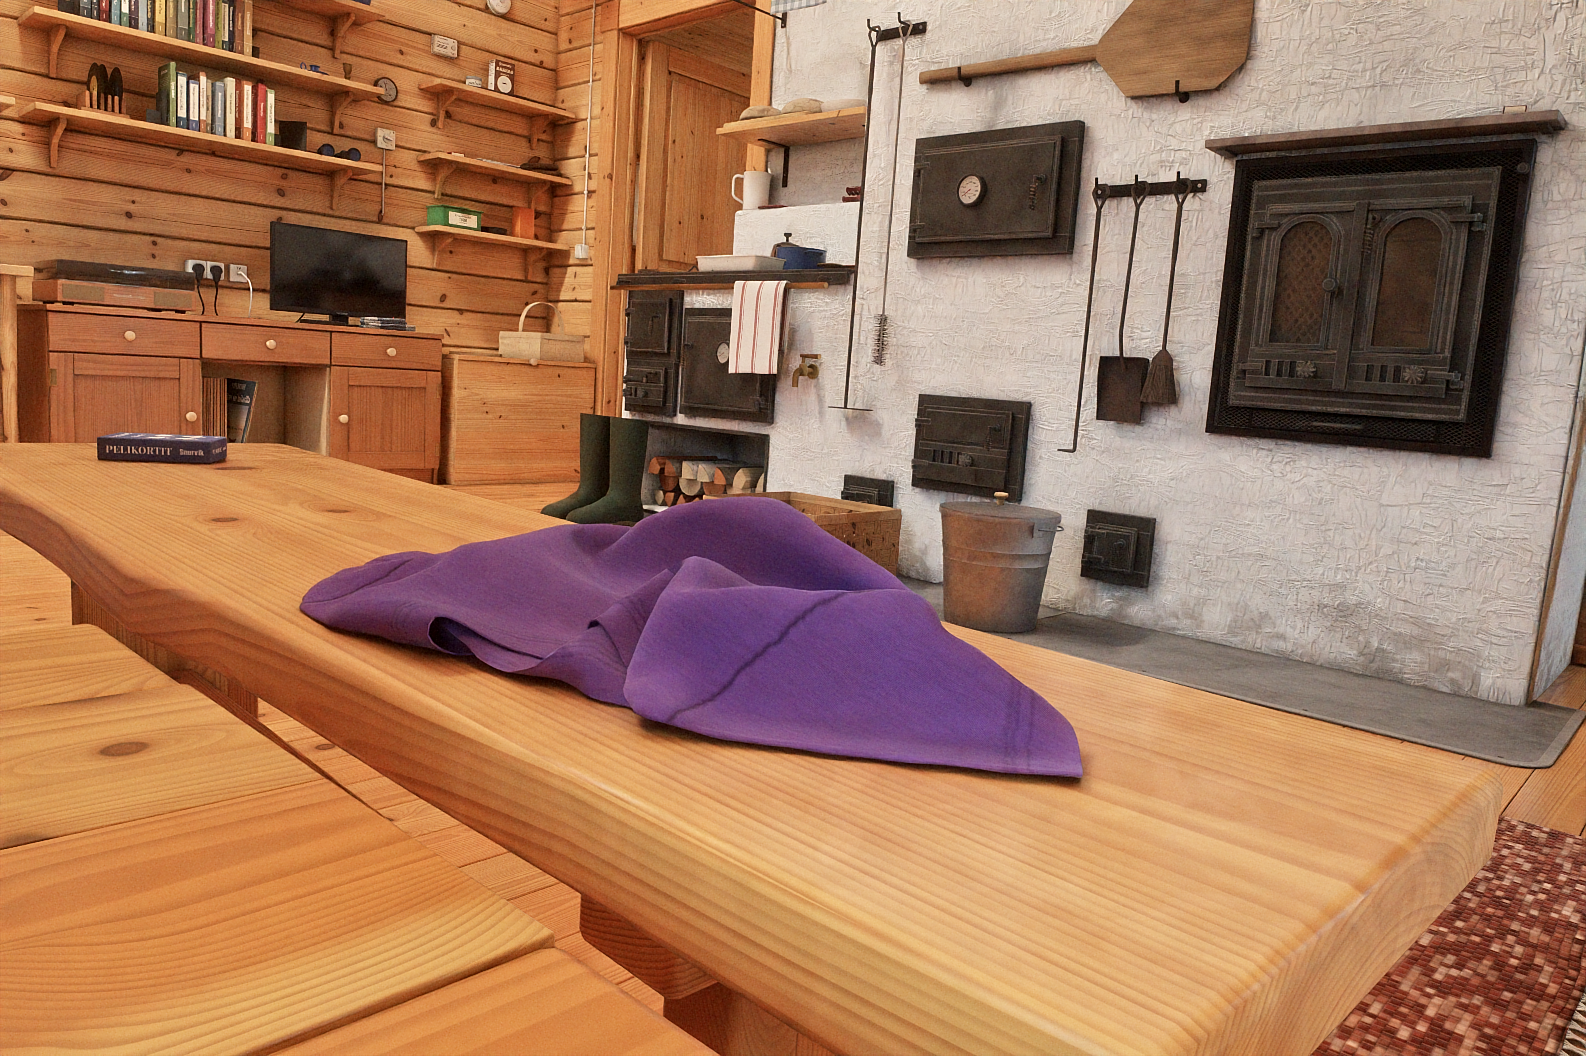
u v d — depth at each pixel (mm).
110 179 3821
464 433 4525
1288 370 2281
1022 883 244
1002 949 214
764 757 314
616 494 3584
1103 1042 187
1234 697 2018
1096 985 203
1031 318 2751
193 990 161
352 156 4244
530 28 4949
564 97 5053
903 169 2990
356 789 1333
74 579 606
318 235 4210
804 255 3538
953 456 2878
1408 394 2127
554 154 5131
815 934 230
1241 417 2438
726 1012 329
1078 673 433
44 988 158
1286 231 2264
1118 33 2523
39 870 193
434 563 485
